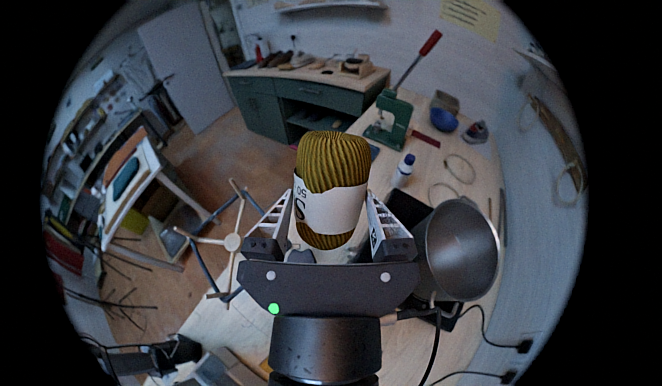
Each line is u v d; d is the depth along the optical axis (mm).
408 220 385
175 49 1075
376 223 118
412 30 552
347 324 58
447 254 320
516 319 140
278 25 934
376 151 594
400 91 882
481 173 513
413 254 94
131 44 761
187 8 732
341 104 891
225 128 2092
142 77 1166
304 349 51
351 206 139
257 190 1469
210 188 1537
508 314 182
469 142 594
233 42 3263
